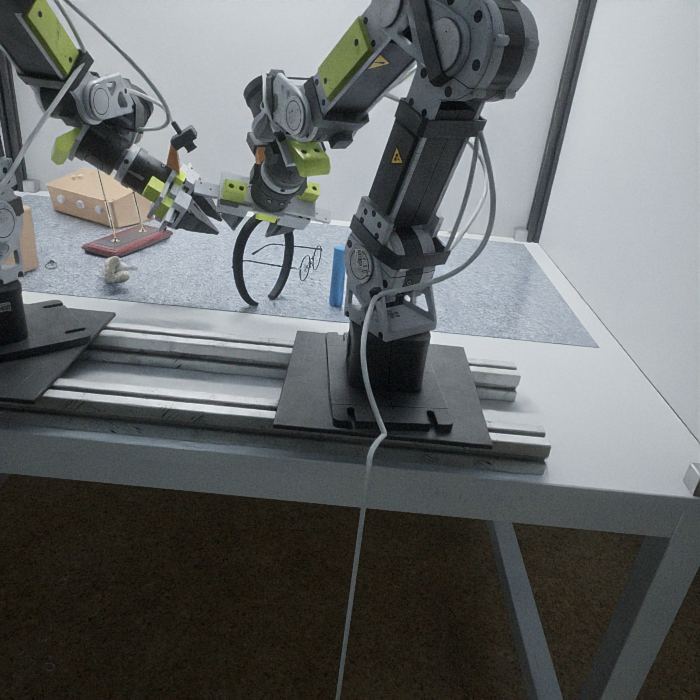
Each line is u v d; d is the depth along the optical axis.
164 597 1.446
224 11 1.327
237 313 0.978
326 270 1.189
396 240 0.636
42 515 1.643
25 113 1.438
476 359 0.820
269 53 1.361
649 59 1.001
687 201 0.844
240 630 1.385
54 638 1.326
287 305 1.021
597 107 1.206
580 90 1.311
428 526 1.739
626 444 0.743
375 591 1.517
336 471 0.665
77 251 1.158
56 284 1.012
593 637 1.455
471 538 1.712
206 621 1.398
